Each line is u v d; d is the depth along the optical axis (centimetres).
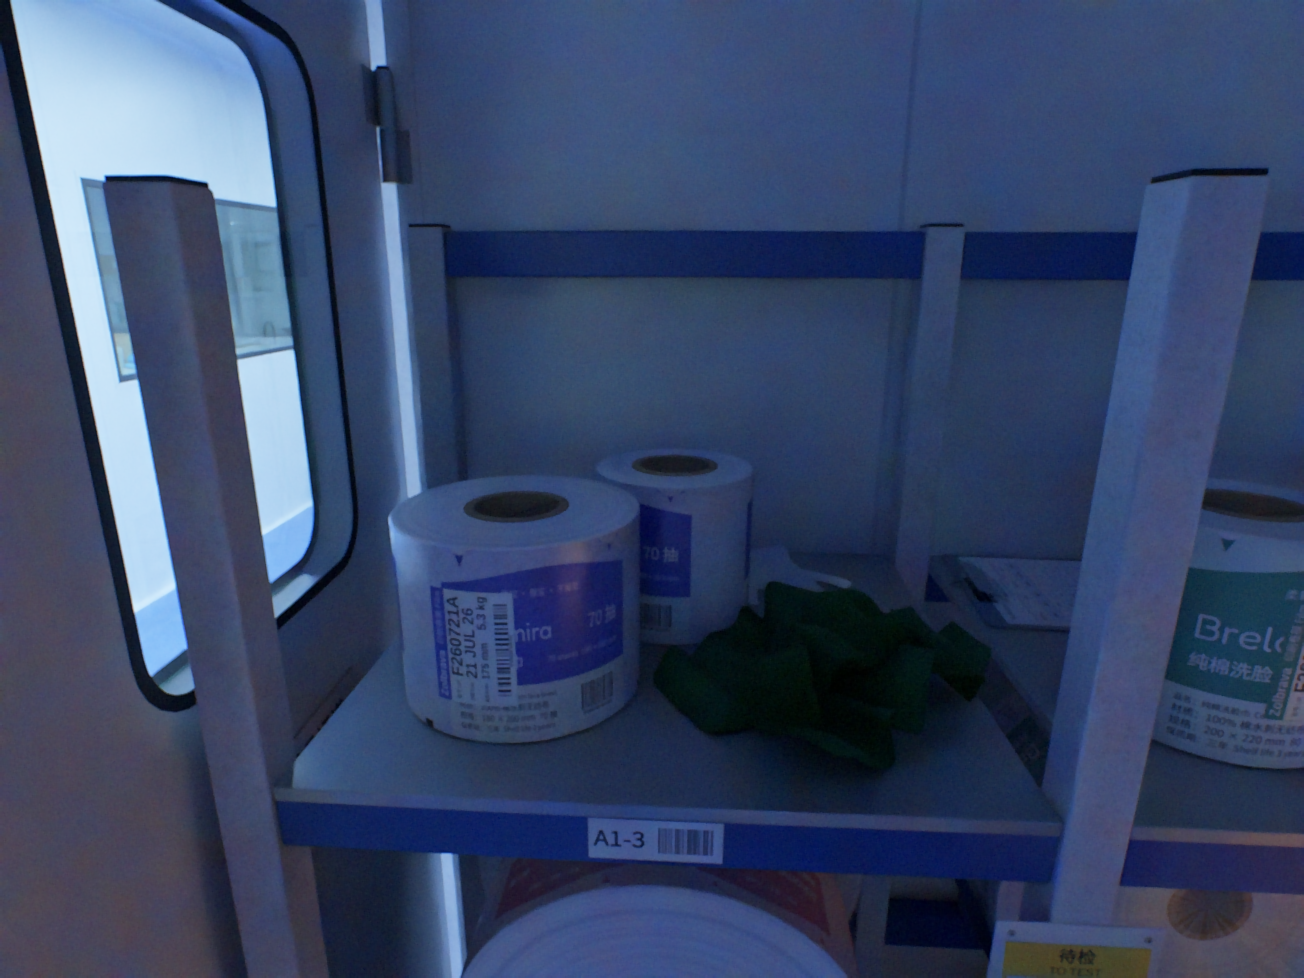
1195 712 61.0
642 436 105.8
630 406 104.8
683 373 103.0
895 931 119.8
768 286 99.2
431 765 60.8
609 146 95.8
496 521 64.7
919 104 92.1
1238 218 42.4
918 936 119.8
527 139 96.2
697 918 69.7
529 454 107.6
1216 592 58.4
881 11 89.6
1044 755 90.9
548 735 63.8
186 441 50.3
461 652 61.5
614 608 64.9
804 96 92.7
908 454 98.3
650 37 92.1
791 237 92.3
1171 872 54.9
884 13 89.7
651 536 77.3
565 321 102.2
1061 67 90.0
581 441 106.6
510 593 59.6
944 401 96.2
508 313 102.4
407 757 61.8
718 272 94.0
